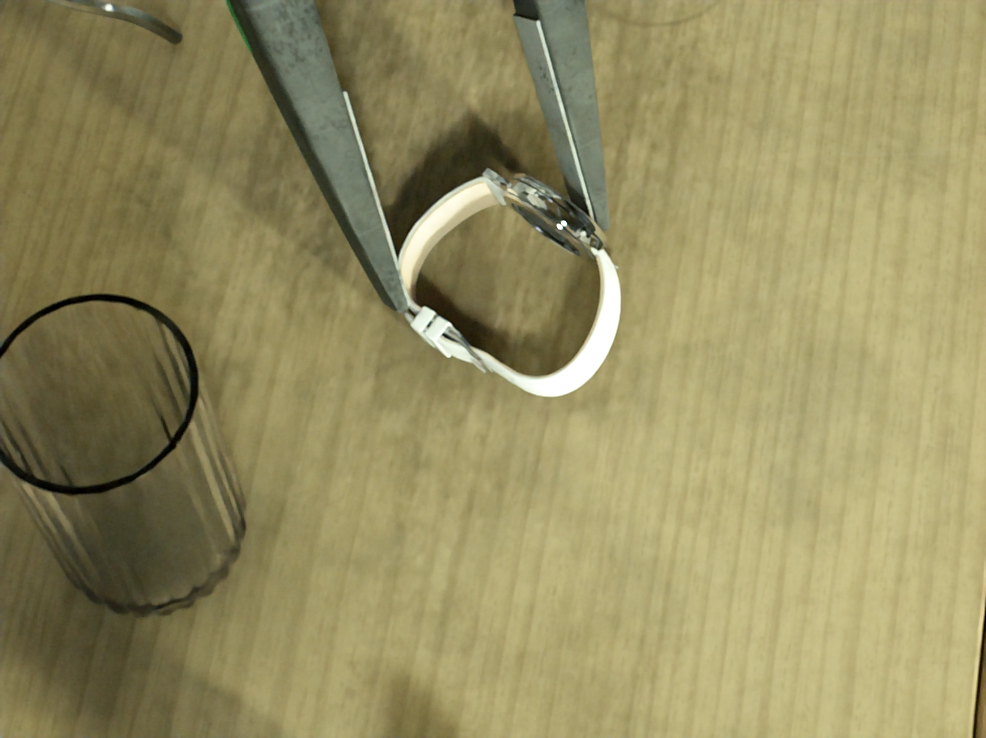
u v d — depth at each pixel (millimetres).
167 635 804
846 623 817
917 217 897
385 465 839
